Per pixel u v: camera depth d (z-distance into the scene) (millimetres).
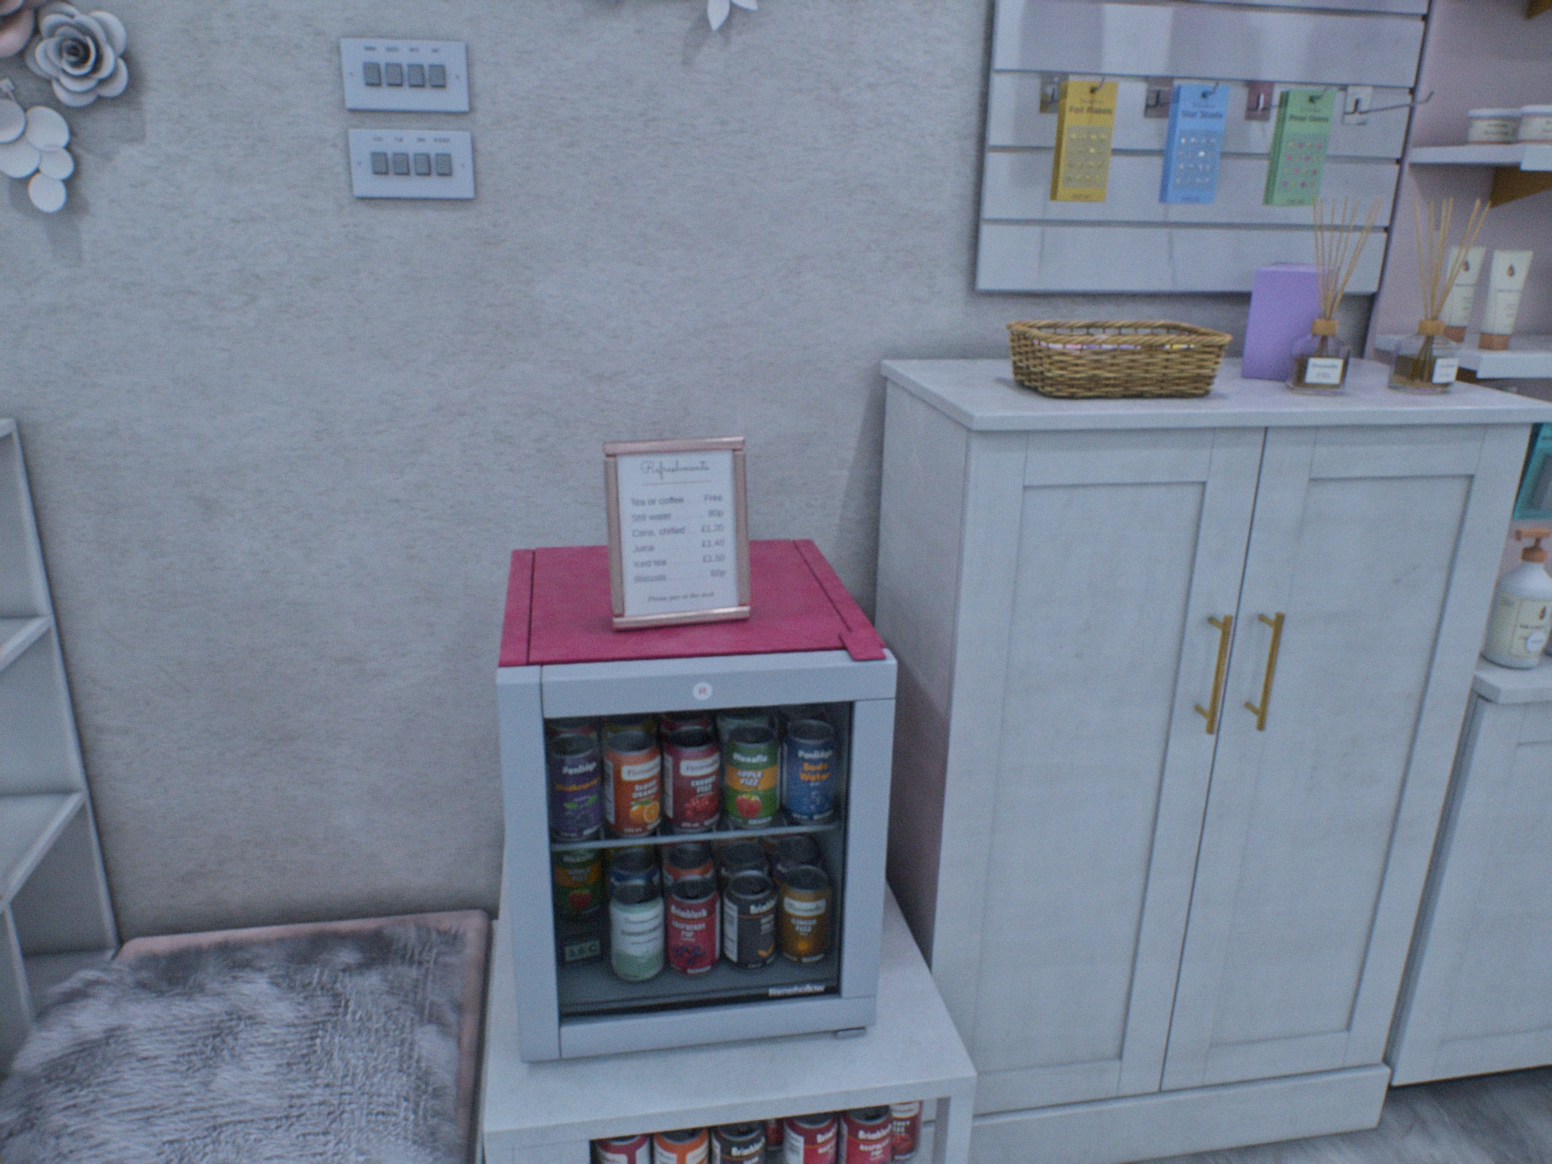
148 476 1639
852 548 1863
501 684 1205
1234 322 1851
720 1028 1397
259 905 1885
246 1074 1344
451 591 1770
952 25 1630
